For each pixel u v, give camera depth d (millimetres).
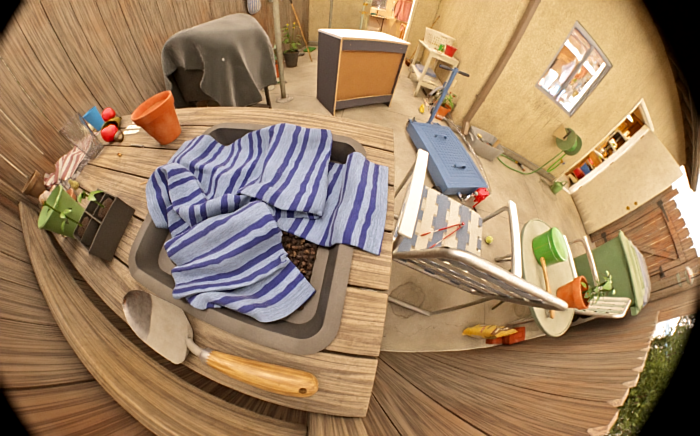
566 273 473
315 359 173
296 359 171
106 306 227
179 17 649
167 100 251
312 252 274
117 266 183
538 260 491
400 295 1005
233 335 175
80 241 141
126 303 158
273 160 315
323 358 174
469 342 850
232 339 173
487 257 1151
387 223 264
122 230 208
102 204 179
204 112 379
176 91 902
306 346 177
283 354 172
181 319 165
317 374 164
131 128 356
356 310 204
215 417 96
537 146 1543
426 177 1472
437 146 1433
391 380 416
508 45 831
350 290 216
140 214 233
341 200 288
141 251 208
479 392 263
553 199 1639
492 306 964
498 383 282
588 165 2173
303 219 293
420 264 627
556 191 1652
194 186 272
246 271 233
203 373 144
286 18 2032
